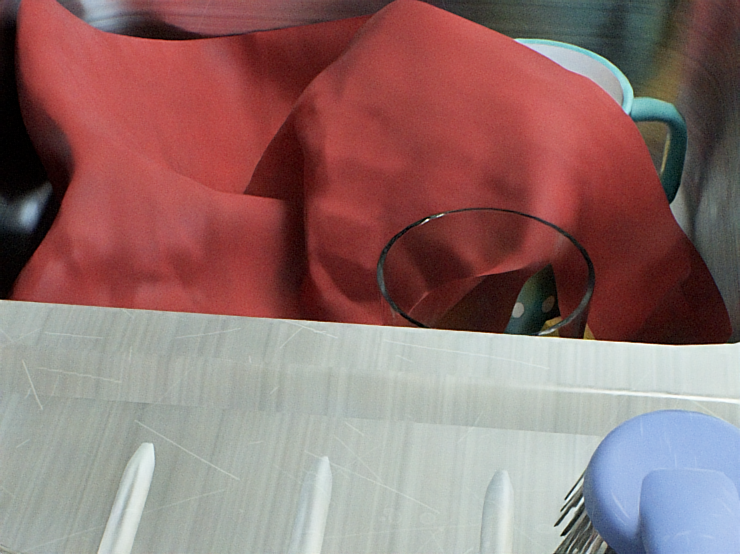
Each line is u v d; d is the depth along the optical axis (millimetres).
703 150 674
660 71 686
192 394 393
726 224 601
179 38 710
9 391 396
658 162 710
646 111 603
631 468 322
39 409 392
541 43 614
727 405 381
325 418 388
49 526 364
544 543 358
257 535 361
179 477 374
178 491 371
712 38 655
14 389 396
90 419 389
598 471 323
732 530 307
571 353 395
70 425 388
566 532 346
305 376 391
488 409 386
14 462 379
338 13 692
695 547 302
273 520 364
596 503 320
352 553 357
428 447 381
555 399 385
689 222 683
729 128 622
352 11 691
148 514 366
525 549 357
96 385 395
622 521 315
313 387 390
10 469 377
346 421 387
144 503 368
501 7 681
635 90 698
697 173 682
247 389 392
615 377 388
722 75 650
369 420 388
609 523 317
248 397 391
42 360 397
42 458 379
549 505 366
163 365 394
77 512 367
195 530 362
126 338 401
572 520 340
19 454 381
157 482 373
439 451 380
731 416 381
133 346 399
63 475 375
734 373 389
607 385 386
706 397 383
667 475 319
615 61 691
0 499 370
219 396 392
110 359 396
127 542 358
